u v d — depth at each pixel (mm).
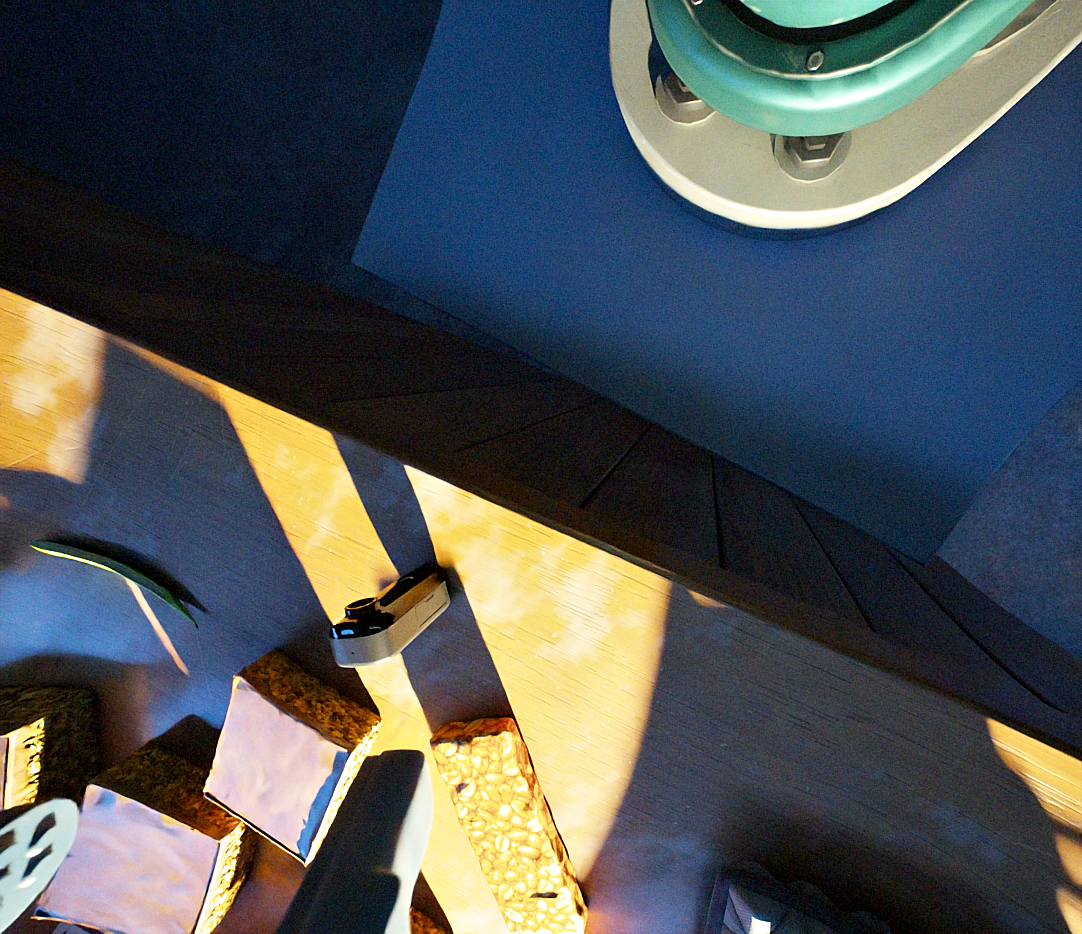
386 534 267
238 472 283
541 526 245
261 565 291
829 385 255
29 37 1293
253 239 1260
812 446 262
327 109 1154
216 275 768
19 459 322
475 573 259
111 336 288
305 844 286
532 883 270
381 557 270
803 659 227
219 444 282
